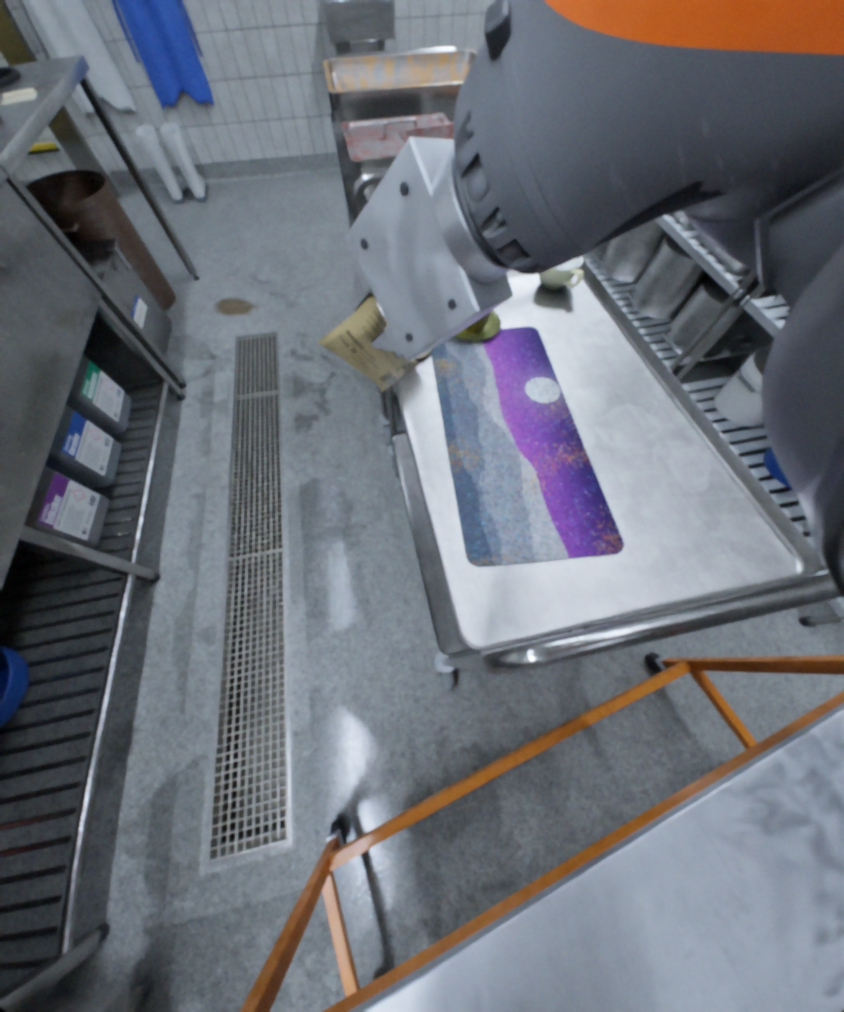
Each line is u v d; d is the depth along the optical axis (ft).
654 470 1.909
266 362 6.268
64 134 7.798
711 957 1.301
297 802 3.342
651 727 3.612
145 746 3.561
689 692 3.759
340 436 5.411
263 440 5.422
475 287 0.696
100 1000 2.344
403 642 3.994
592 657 3.916
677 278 5.307
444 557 1.683
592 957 1.305
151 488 4.560
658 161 0.416
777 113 0.347
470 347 2.378
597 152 0.425
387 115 3.486
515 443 1.995
